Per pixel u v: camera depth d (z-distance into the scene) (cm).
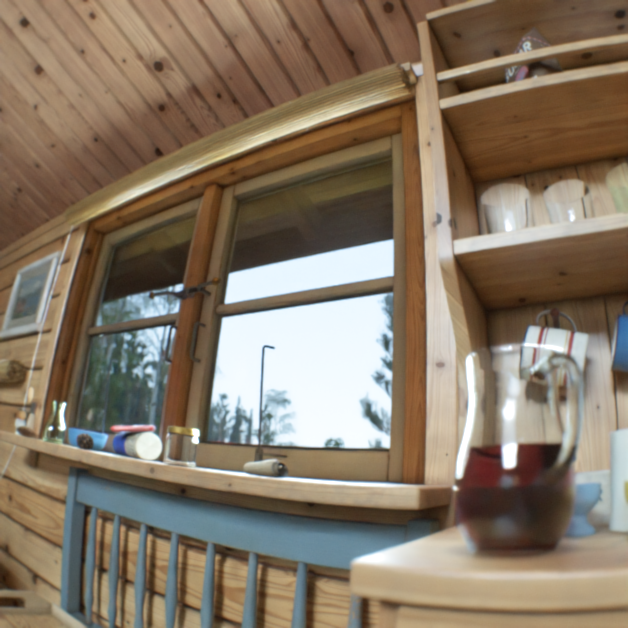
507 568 24.8
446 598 25.0
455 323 55.7
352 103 93.7
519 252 51.4
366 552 63.5
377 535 63.7
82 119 130.4
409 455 70.9
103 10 97.8
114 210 150.4
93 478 100.9
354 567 28.8
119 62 111.2
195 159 116.1
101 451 112.4
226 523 77.6
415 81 95.5
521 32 69.8
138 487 92.0
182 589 82.6
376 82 89.1
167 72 112.6
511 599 23.0
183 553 85.7
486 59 77.5
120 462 79.7
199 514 81.3
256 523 74.6
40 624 75.6
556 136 63.6
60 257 161.4
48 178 156.3
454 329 56.0
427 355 74.1
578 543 31.5
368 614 63.7
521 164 71.4
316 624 67.0
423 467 69.0
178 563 82.0
